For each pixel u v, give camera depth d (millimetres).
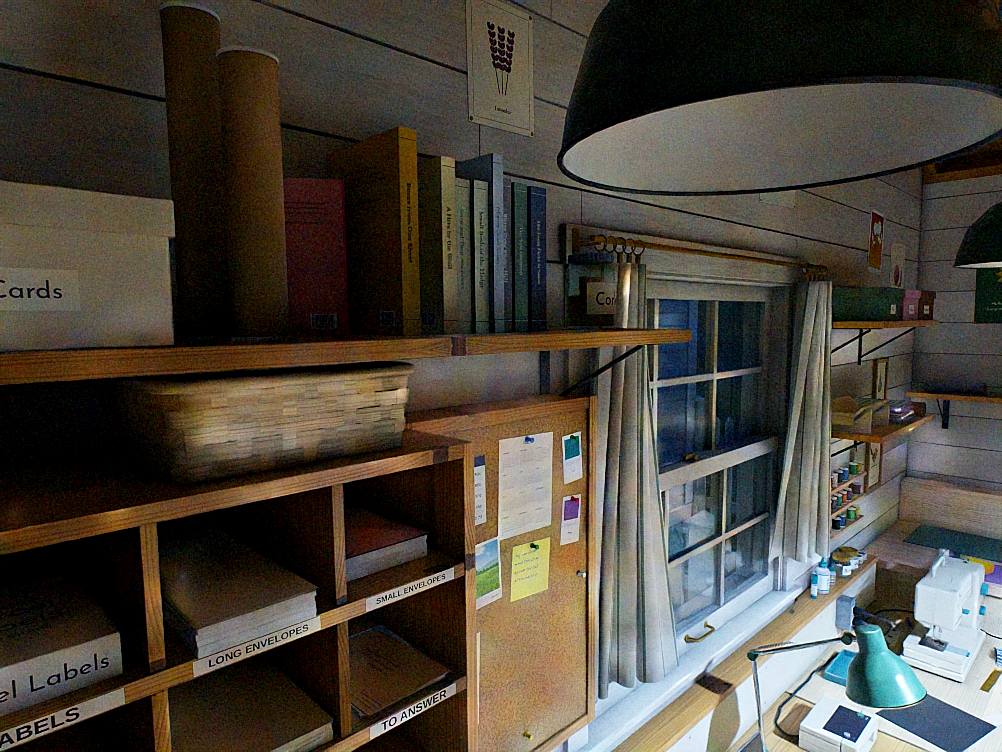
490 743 998
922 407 2184
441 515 729
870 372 2503
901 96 506
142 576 479
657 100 363
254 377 547
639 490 1217
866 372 2467
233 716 614
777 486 1974
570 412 1083
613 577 1200
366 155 735
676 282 1557
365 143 735
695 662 1595
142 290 466
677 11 362
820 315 1823
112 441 674
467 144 987
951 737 1657
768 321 1945
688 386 5223
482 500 950
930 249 2855
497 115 1025
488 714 991
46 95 614
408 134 695
